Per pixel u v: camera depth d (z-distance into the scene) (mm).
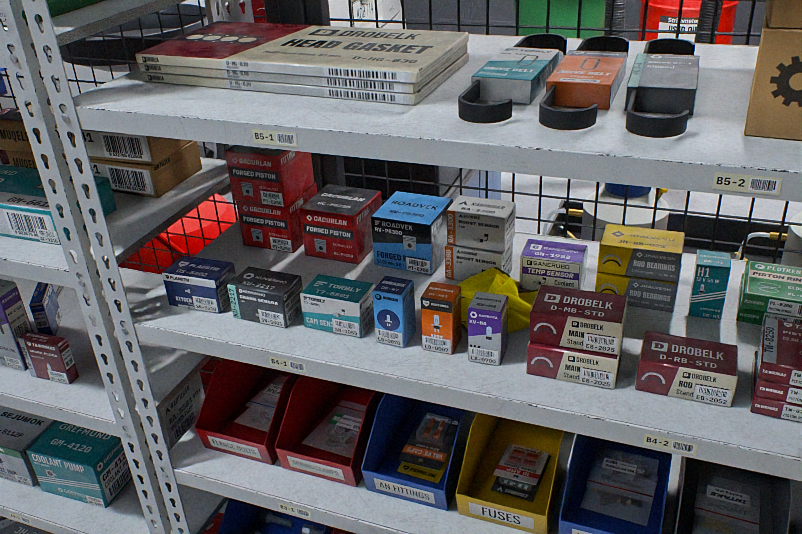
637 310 1148
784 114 782
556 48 1117
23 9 989
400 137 860
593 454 1318
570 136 833
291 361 1099
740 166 741
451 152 846
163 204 1380
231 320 1182
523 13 4559
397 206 1286
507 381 1021
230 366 1423
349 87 972
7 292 1416
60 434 1657
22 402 1414
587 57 984
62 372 1428
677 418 943
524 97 928
